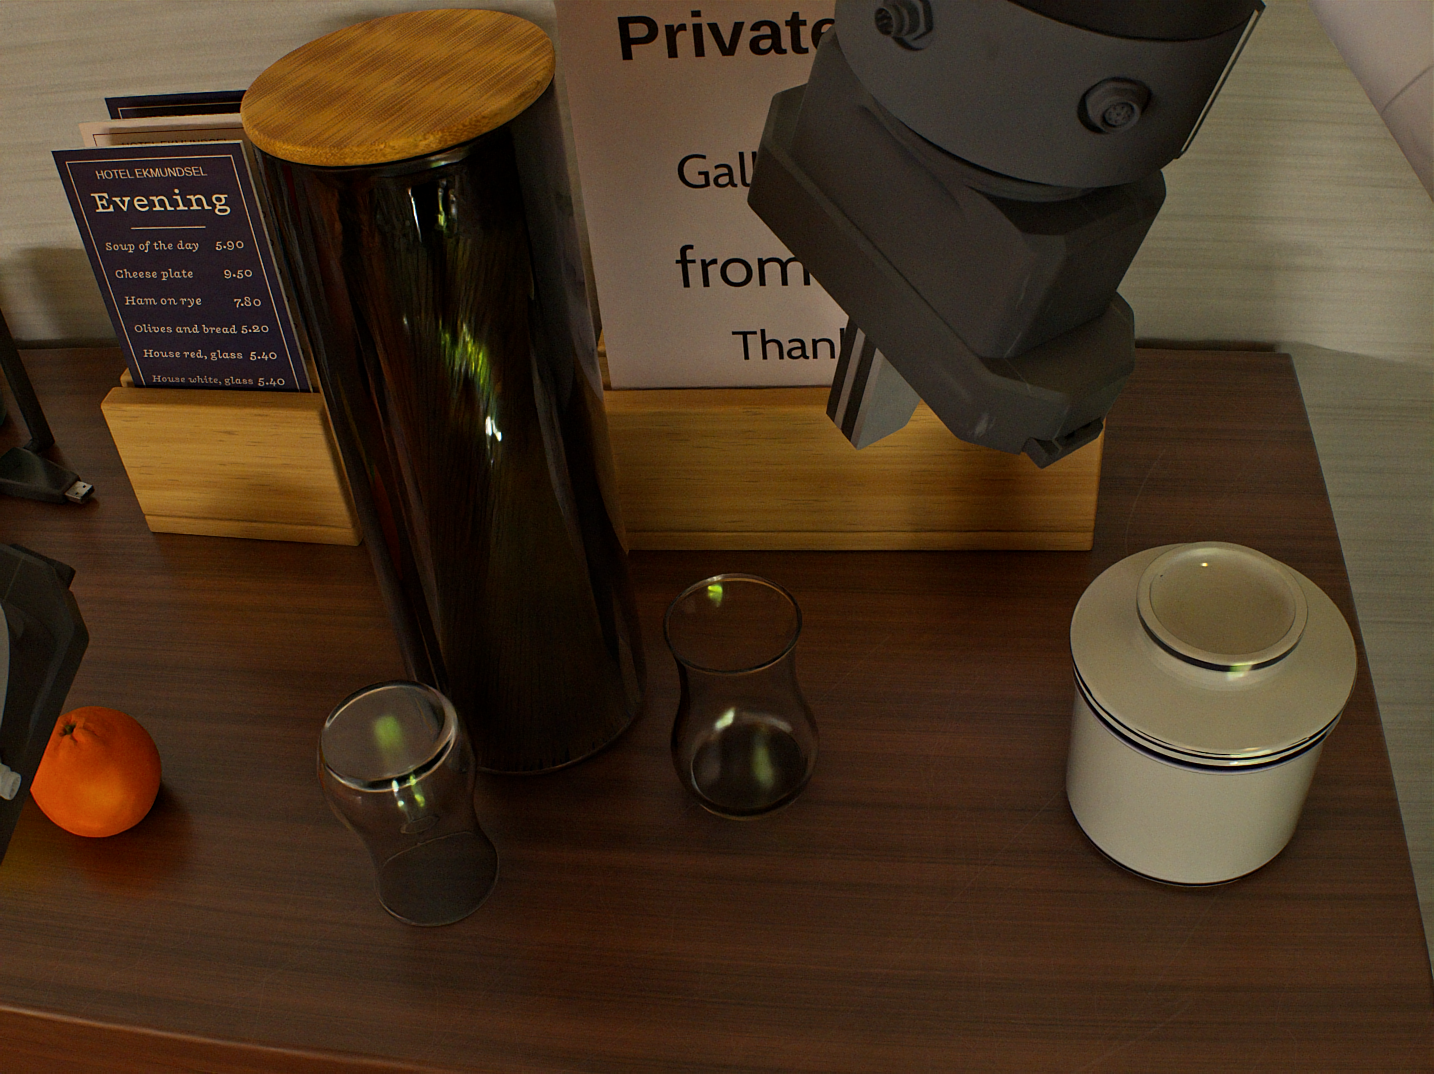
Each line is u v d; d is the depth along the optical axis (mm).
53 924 603
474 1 763
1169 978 545
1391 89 238
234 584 753
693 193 632
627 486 718
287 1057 557
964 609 697
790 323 670
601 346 727
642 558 742
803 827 615
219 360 723
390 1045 553
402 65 489
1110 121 303
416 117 458
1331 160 755
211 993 574
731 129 610
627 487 719
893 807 618
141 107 694
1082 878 583
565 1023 555
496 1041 552
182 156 646
